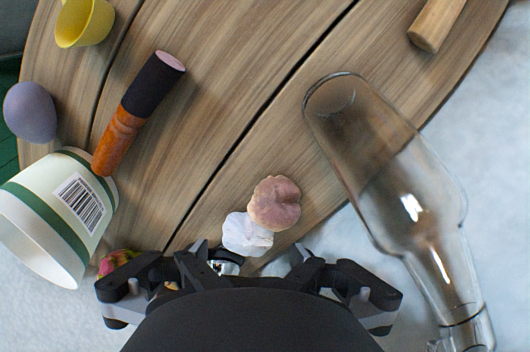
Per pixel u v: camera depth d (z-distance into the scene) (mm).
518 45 94
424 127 198
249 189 221
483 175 118
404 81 163
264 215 187
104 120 167
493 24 114
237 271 263
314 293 82
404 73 159
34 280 204
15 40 447
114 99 158
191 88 161
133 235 260
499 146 110
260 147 195
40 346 115
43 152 176
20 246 119
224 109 174
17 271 183
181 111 172
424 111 180
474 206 115
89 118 164
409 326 105
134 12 119
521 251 65
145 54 140
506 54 111
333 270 117
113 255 243
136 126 151
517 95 99
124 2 110
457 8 96
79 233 133
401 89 168
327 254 231
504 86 113
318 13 132
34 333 126
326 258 228
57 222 113
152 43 136
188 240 265
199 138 187
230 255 264
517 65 98
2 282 139
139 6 118
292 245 163
